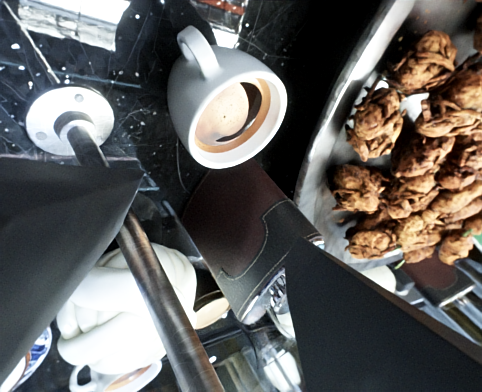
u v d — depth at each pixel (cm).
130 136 26.5
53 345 39.9
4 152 23.0
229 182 30.8
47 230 5.0
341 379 8.8
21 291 5.3
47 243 5.3
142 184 30.2
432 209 43.3
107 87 23.2
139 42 22.3
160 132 27.5
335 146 32.1
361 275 9.9
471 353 6.9
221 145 25.0
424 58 25.7
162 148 28.7
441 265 83.5
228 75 20.0
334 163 34.1
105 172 8.4
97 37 21.1
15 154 23.4
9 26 19.0
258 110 24.6
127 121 25.5
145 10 21.4
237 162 24.8
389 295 8.8
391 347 7.9
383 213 44.4
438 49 25.8
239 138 25.3
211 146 24.5
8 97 21.1
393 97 26.0
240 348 74.2
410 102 33.3
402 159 31.9
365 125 25.2
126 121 25.5
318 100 34.1
